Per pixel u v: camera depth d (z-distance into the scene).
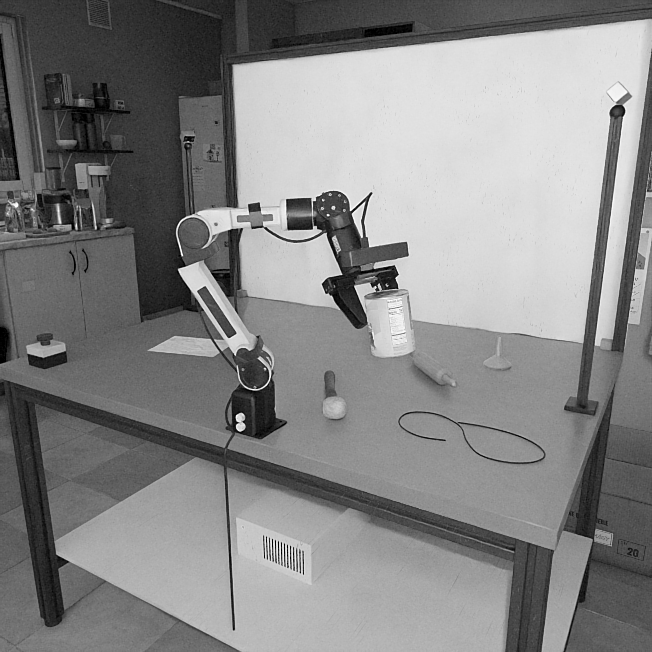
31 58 3.884
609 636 1.711
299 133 2.055
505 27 1.607
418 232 1.909
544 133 1.653
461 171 1.785
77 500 2.408
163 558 1.688
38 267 3.505
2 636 1.717
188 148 1.966
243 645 1.384
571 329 1.733
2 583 1.933
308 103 2.006
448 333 1.823
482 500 0.923
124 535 1.793
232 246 2.271
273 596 1.540
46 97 3.973
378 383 1.413
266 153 2.139
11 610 1.816
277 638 1.404
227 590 1.562
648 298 2.074
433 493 0.943
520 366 1.527
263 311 2.098
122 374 1.477
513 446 1.098
